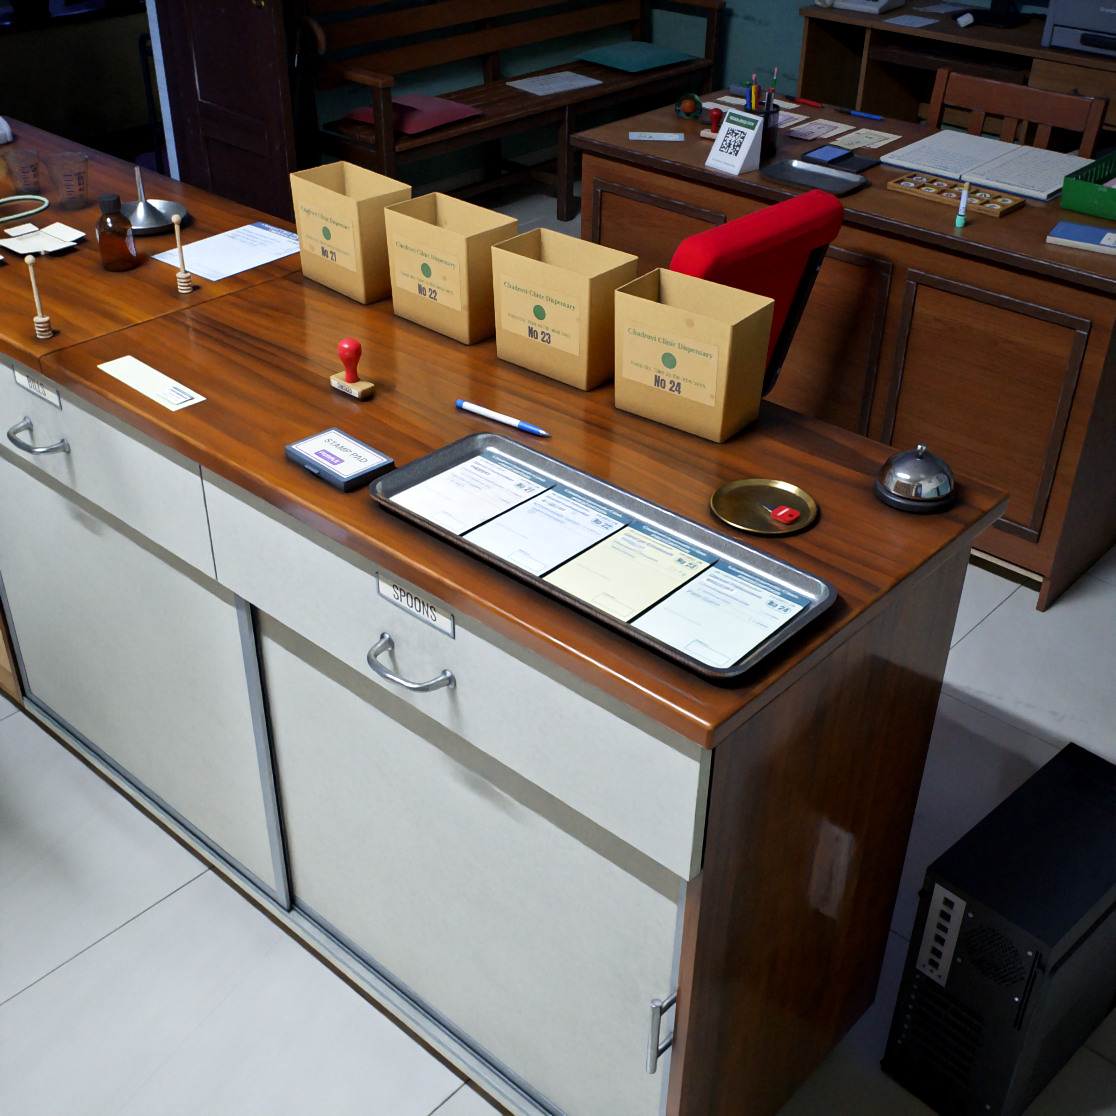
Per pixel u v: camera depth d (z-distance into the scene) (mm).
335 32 4313
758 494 1461
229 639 1795
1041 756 2505
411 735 1605
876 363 2896
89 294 1906
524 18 5003
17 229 2087
